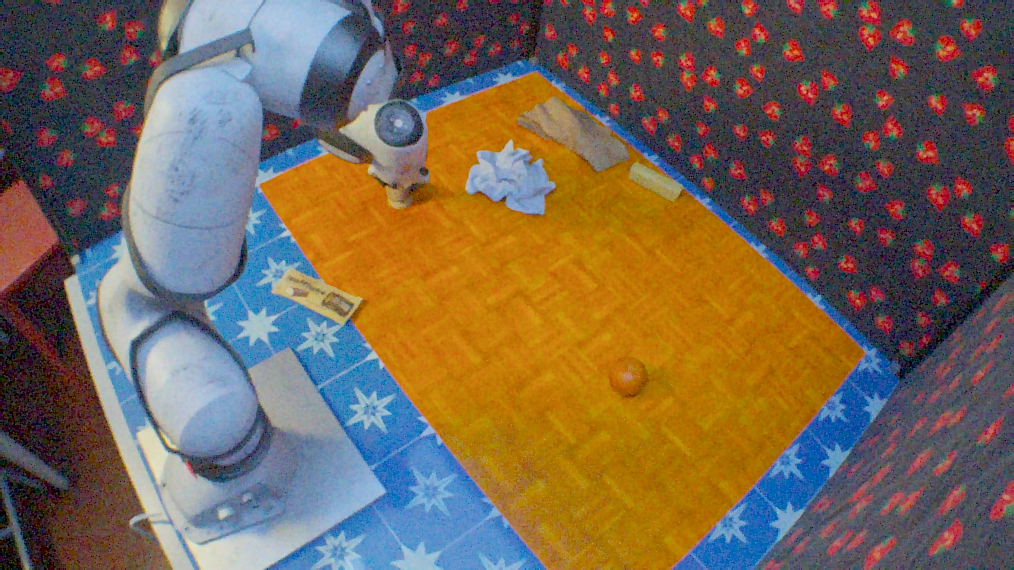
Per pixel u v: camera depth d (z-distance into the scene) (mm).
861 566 462
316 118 475
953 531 352
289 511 796
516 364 1003
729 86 1124
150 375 497
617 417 964
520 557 814
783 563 714
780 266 1215
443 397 951
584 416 959
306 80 446
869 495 635
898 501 520
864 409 1024
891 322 1057
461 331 1028
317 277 1062
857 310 1116
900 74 827
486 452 904
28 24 689
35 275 1164
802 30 935
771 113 1077
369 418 915
